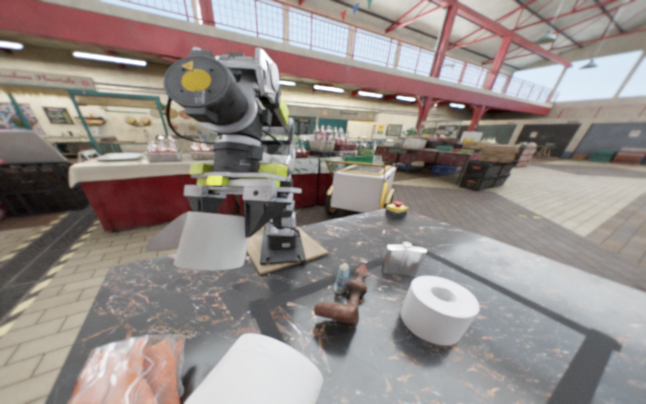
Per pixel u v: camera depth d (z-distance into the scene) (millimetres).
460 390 312
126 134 7573
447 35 8170
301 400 229
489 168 3805
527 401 301
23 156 2448
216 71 184
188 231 234
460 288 402
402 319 426
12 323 1123
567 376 334
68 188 2519
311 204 2949
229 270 567
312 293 493
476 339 391
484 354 365
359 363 346
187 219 244
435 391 310
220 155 262
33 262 1633
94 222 2331
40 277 1468
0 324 1116
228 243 237
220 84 183
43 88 4438
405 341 384
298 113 8021
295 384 235
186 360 344
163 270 560
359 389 311
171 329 396
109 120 7202
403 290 509
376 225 866
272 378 231
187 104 184
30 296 1303
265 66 251
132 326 400
